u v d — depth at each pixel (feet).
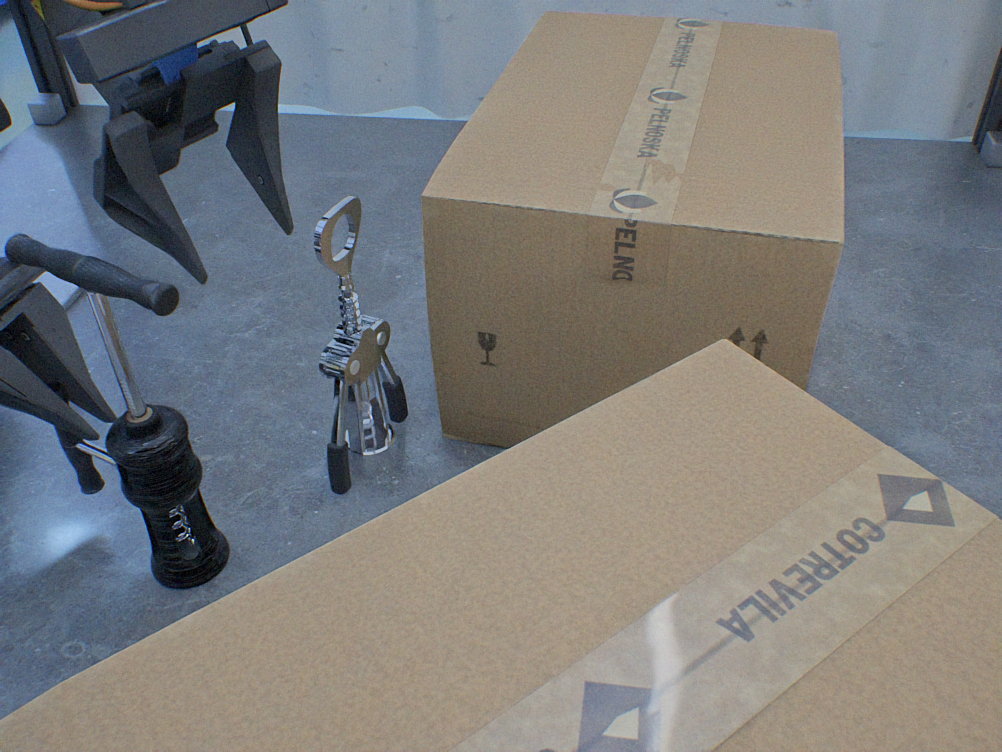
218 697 0.972
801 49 2.351
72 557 1.985
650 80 2.216
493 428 2.165
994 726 0.924
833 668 0.978
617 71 2.268
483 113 2.103
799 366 1.843
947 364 2.408
